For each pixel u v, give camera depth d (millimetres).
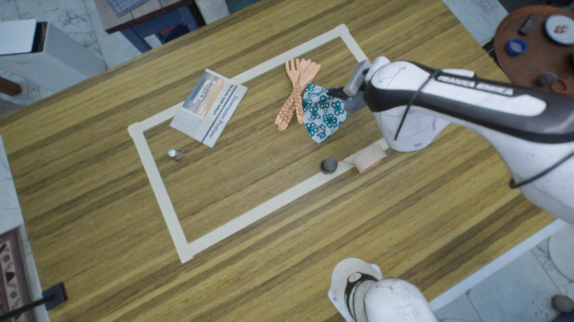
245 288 654
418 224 689
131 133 761
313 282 656
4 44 1315
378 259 668
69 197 716
